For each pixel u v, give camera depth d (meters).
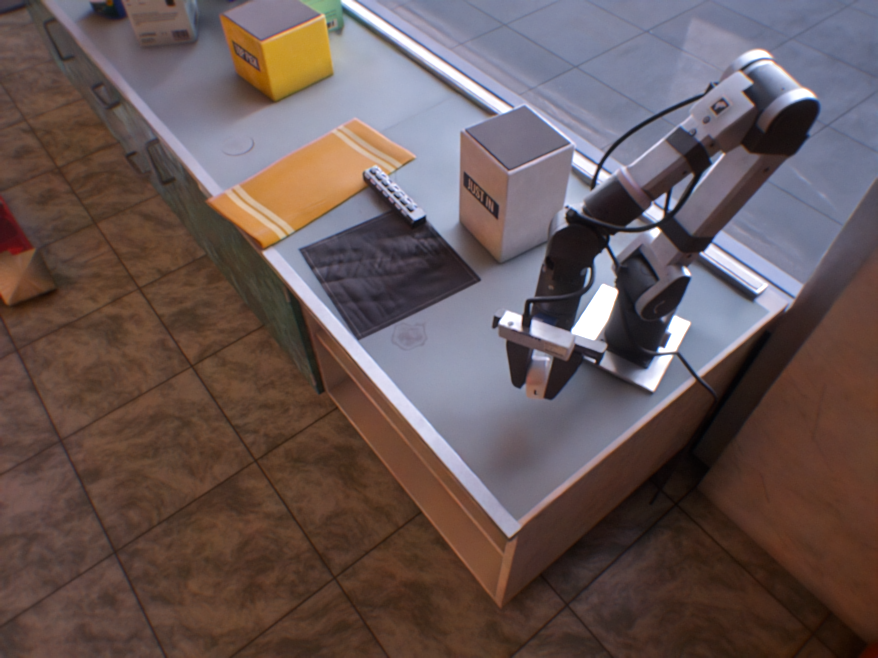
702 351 0.995
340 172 1.253
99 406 1.586
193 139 1.328
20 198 2.047
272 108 1.389
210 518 1.412
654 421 1.010
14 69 2.493
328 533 1.389
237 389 1.610
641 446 1.078
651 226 0.721
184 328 1.727
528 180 0.987
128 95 1.424
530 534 0.953
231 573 1.341
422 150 1.297
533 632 1.266
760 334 1.123
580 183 1.232
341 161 1.273
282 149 1.305
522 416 0.931
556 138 0.996
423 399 0.950
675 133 0.715
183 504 1.432
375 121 1.357
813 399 1.044
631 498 1.428
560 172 1.018
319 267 1.109
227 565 1.351
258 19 1.342
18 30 2.668
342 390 1.490
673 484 1.446
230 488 1.454
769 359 1.156
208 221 1.485
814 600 1.295
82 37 1.574
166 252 1.897
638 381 0.954
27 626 1.284
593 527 1.390
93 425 1.554
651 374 0.961
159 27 1.514
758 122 0.674
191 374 1.639
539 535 1.003
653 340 0.937
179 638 1.268
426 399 0.950
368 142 1.305
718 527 1.386
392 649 1.251
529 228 1.079
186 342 1.699
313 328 1.304
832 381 0.995
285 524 1.402
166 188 1.746
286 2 1.383
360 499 1.434
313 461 1.491
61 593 1.322
